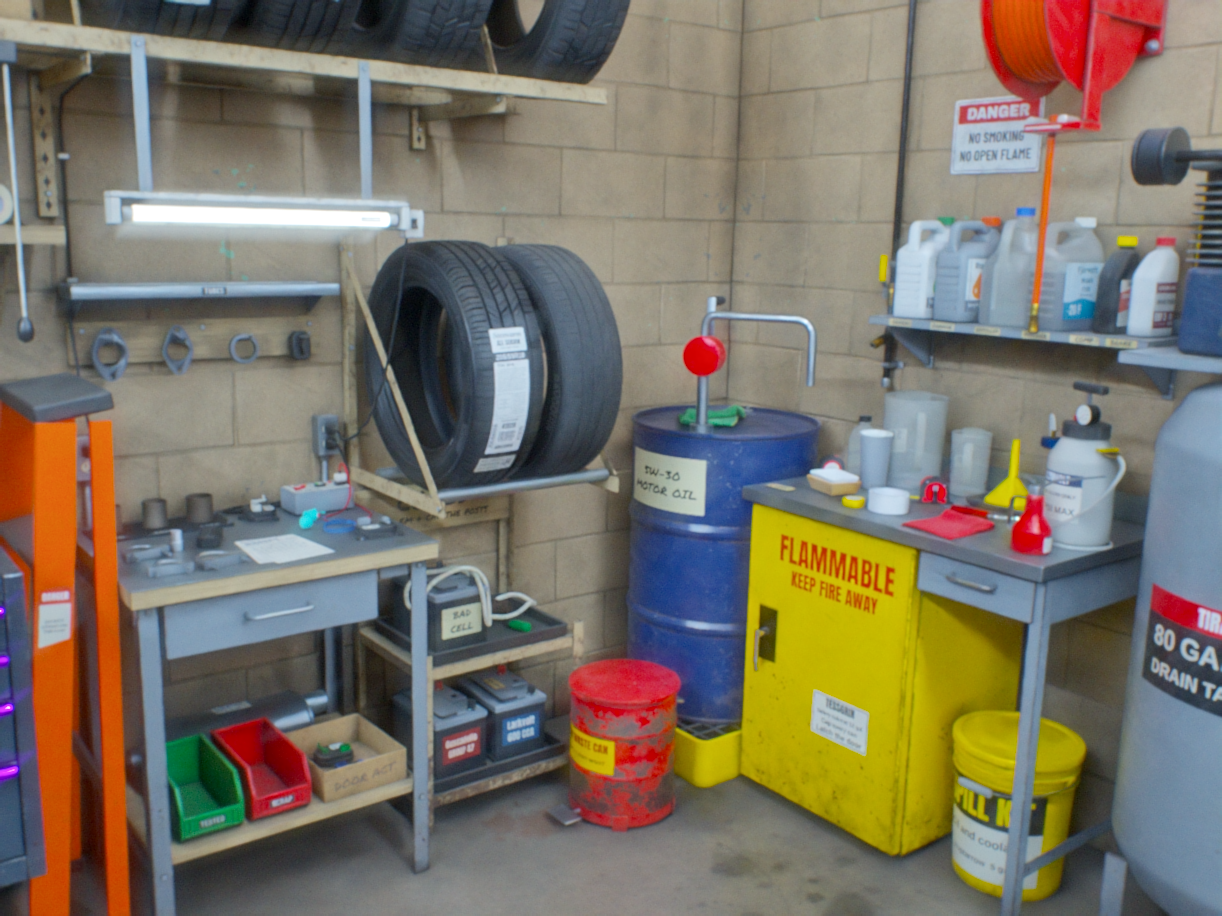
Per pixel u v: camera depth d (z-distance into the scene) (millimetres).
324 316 3035
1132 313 2641
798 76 3573
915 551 2741
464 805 3180
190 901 2703
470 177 3229
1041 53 2518
